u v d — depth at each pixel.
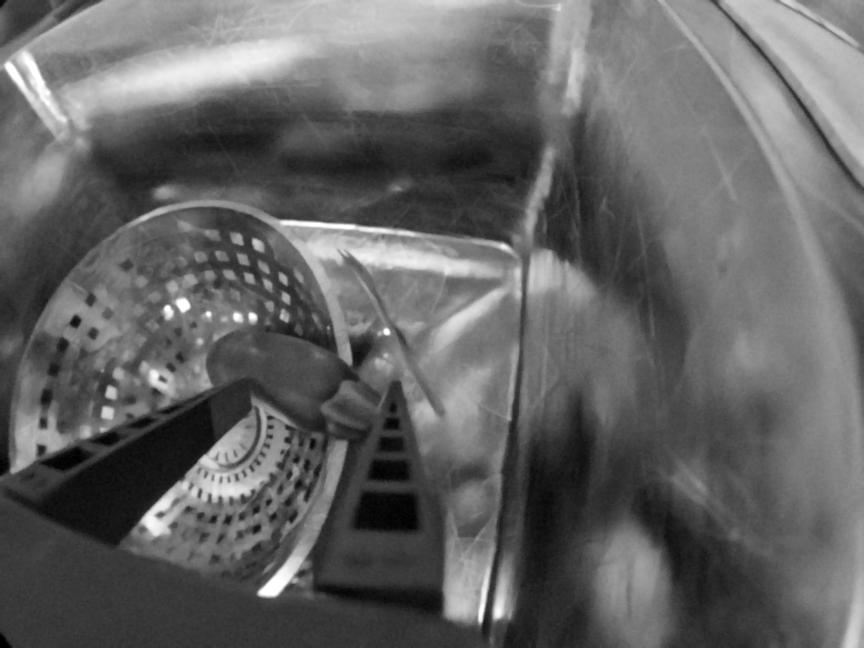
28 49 0.130
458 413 0.262
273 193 0.299
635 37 0.096
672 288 0.077
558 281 0.190
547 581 0.119
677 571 0.052
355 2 0.146
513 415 0.258
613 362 0.106
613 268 0.116
